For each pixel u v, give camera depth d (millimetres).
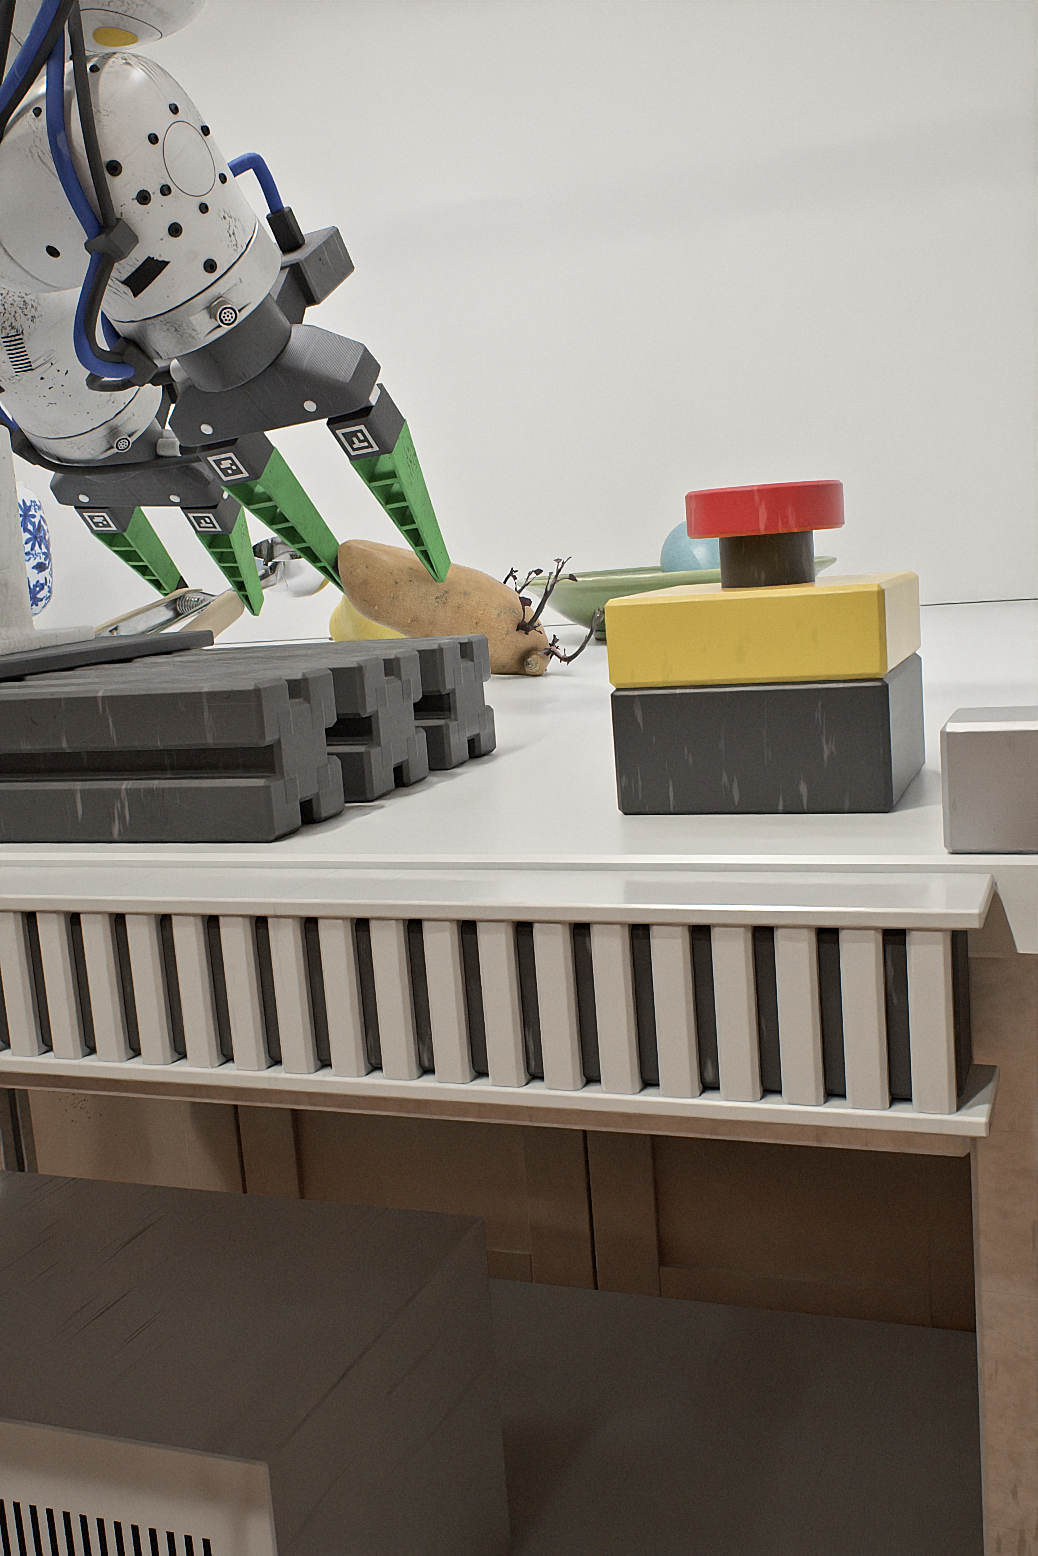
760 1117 299
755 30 1129
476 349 1247
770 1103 299
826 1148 1374
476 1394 919
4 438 509
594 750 503
